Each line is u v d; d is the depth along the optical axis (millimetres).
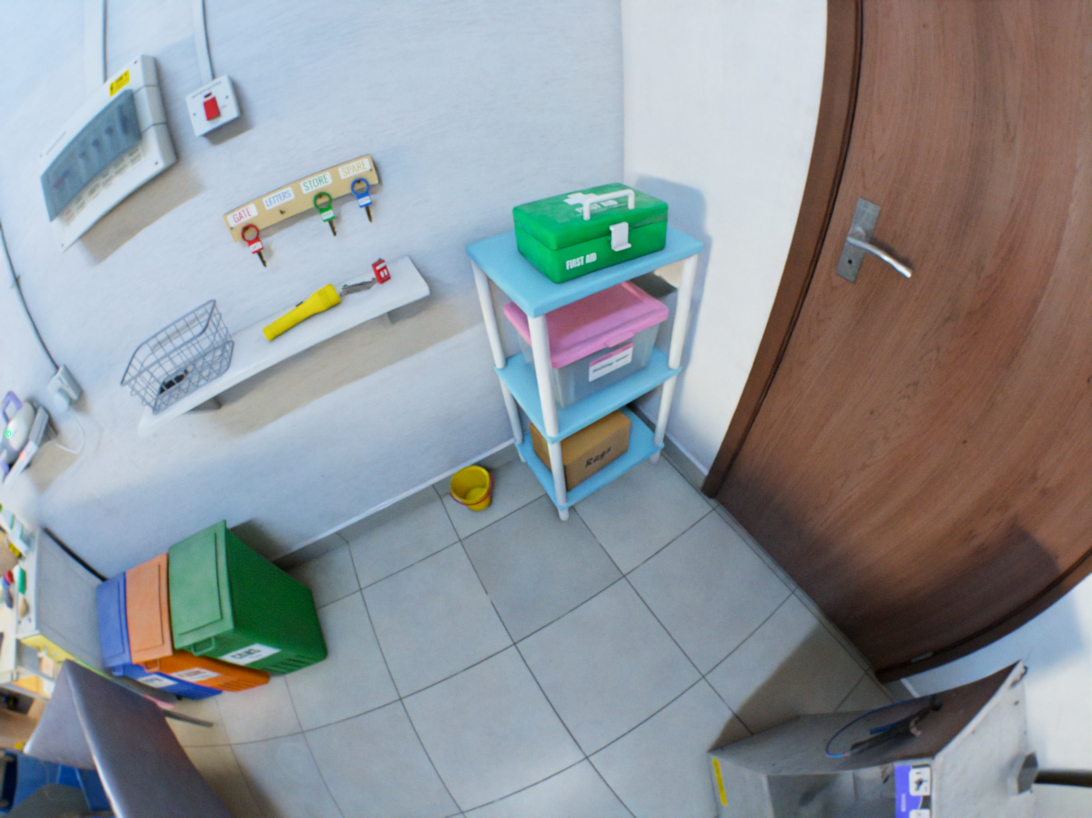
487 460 1386
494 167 788
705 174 749
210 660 623
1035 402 285
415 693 871
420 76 587
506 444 1394
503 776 695
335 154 596
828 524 815
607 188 771
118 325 474
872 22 286
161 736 309
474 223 847
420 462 1217
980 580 405
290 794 526
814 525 863
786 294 694
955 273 382
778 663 842
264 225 577
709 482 1227
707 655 903
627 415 1425
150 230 444
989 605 368
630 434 1362
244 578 746
